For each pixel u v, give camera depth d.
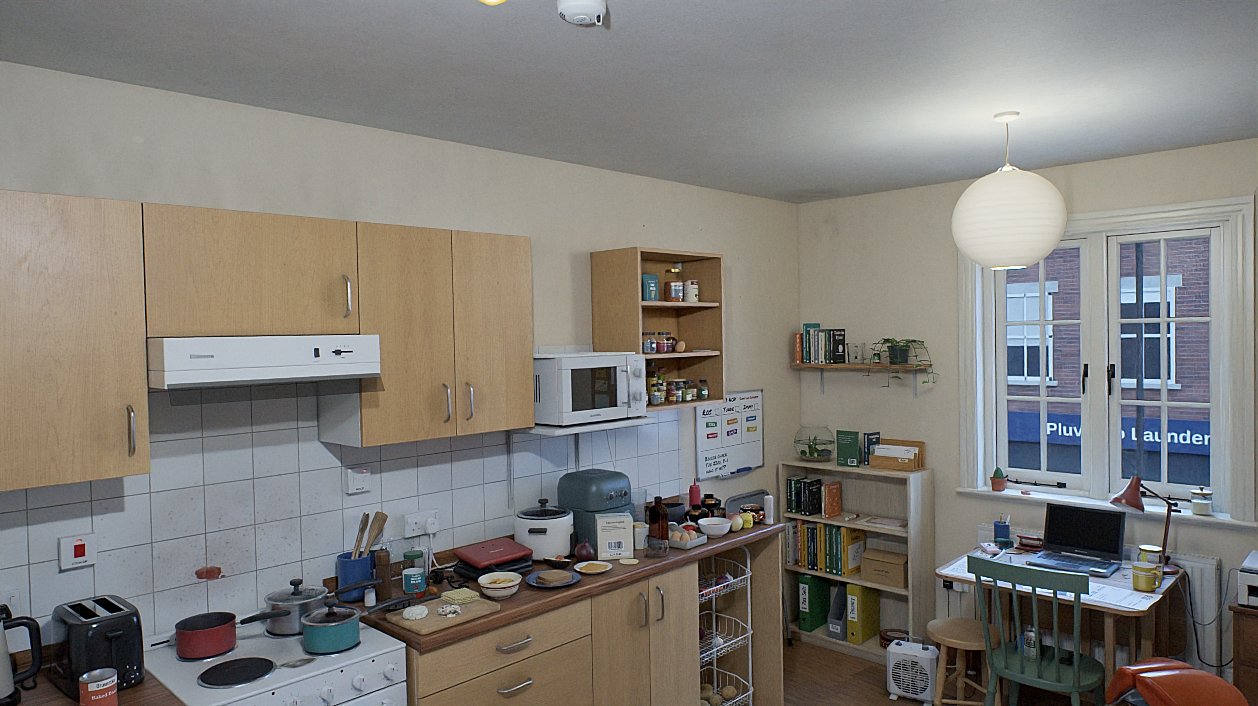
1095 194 3.840
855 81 2.528
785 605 4.659
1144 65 2.427
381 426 2.643
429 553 3.008
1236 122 3.147
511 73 2.384
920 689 3.933
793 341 4.937
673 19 1.997
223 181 2.597
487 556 2.983
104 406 2.089
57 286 2.017
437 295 2.792
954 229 2.985
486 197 3.324
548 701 2.784
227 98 2.574
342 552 2.877
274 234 2.396
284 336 2.291
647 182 4.010
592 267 3.727
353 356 2.437
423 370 2.753
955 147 3.487
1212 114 3.018
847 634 4.489
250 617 2.390
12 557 2.206
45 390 2.000
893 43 2.197
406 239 2.706
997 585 3.169
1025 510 4.102
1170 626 3.554
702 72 2.410
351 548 2.901
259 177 2.677
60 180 2.288
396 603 2.489
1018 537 4.031
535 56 2.243
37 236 1.988
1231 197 3.465
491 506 3.336
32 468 1.981
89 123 2.337
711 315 3.996
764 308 4.720
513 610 2.654
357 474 2.881
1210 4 1.970
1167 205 3.626
